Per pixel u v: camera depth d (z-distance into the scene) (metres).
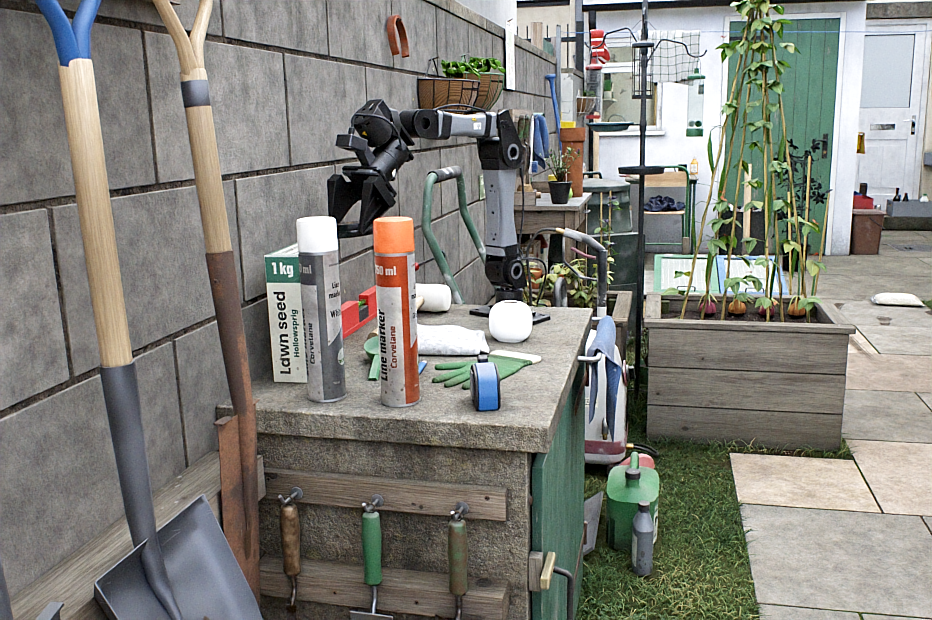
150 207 1.160
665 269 4.795
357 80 1.930
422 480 1.302
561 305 2.745
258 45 1.460
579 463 1.915
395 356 1.295
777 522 2.464
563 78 6.475
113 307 0.927
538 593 1.330
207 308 1.317
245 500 1.225
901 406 3.409
